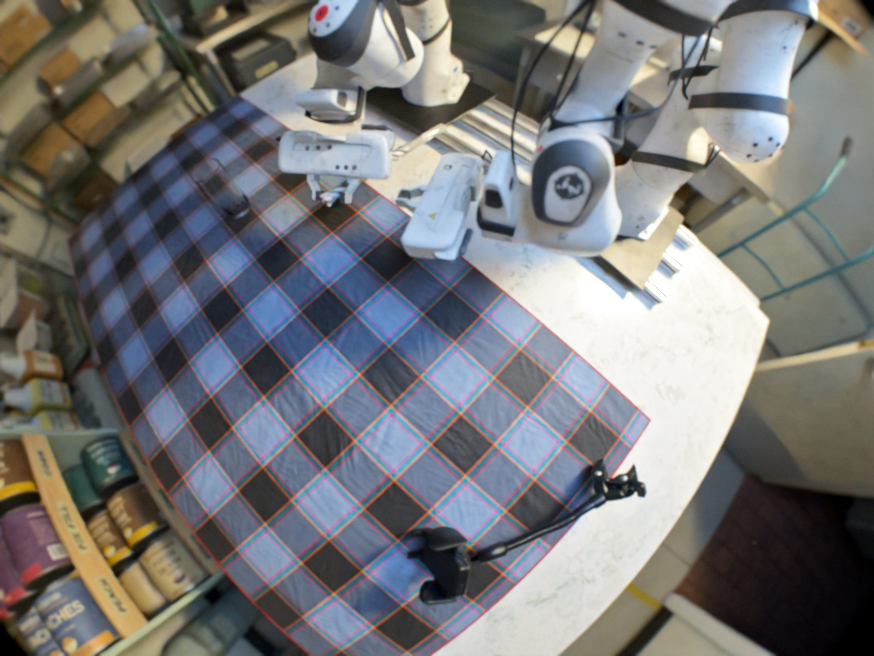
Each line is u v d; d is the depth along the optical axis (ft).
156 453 1.537
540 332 1.795
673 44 2.928
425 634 1.219
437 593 1.109
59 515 1.228
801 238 3.182
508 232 1.227
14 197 2.832
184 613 2.547
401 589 1.321
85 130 3.537
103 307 1.880
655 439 1.563
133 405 1.635
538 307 1.851
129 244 2.071
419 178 2.193
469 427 1.622
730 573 3.172
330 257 1.974
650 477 1.488
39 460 1.372
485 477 1.530
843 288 2.898
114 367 1.720
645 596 3.249
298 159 1.458
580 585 1.294
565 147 0.860
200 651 1.870
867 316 2.703
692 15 0.418
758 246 3.867
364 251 1.985
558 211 1.018
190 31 3.605
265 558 1.360
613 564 1.324
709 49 0.835
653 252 1.851
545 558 1.366
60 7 1.821
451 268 1.938
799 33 0.430
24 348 2.516
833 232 2.738
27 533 0.900
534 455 1.563
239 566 1.331
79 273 1.998
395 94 2.393
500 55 5.608
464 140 2.332
